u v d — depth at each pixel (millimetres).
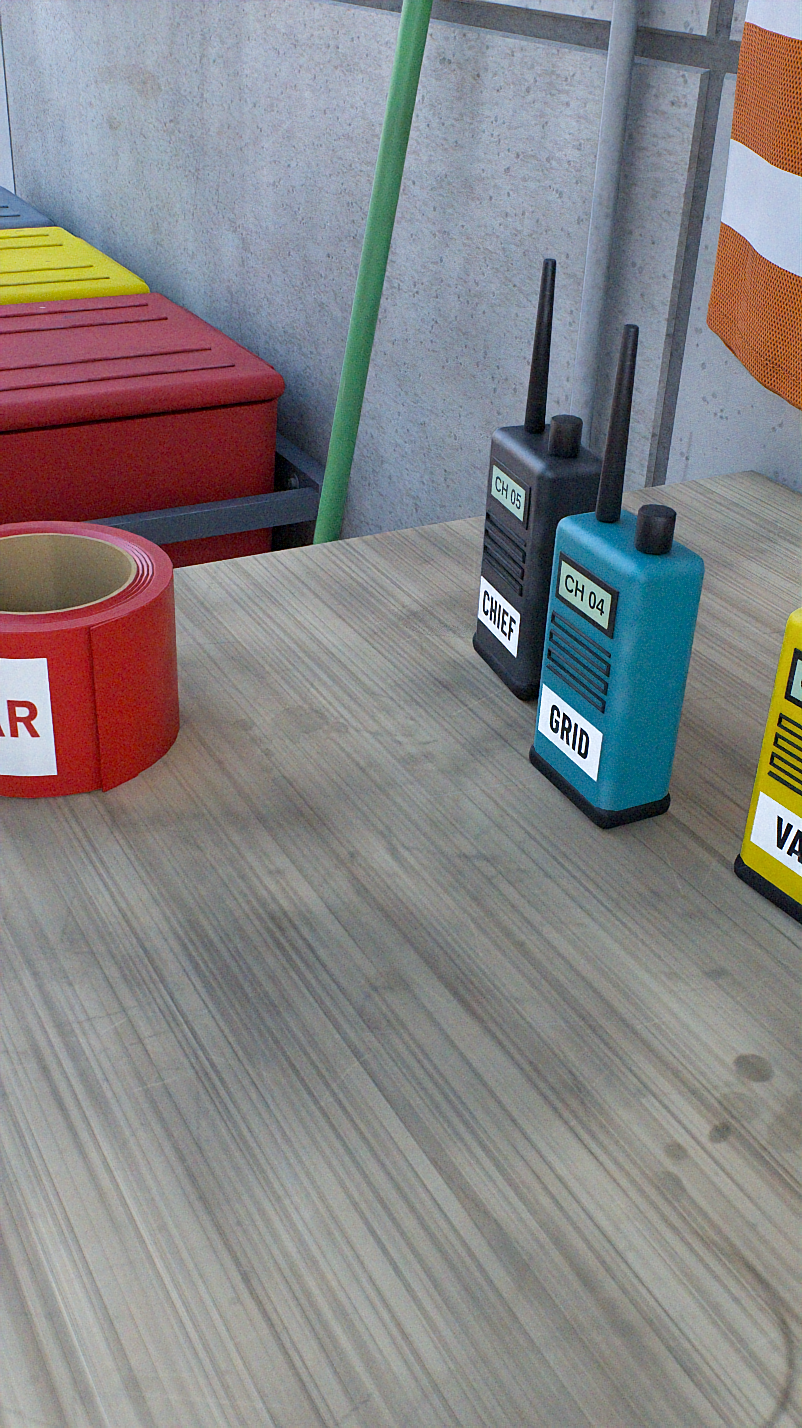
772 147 789
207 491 1482
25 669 540
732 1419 349
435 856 548
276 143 1483
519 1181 411
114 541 610
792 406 907
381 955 495
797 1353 366
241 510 1463
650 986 487
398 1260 385
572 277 1082
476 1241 392
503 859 548
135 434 1411
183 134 1699
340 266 1414
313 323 1494
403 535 821
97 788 576
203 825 559
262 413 1470
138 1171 407
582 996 481
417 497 1373
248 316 1641
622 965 496
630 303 1028
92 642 541
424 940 503
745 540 837
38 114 2193
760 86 794
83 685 551
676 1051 460
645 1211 403
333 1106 433
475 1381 355
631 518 551
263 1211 397
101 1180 404
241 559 781
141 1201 398
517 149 1110
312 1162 413
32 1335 360
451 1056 454
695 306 967
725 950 506
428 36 1188
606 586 527
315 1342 362
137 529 1416
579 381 1066
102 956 488
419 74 1141
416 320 1304
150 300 1686
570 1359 361
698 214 952
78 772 568
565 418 607
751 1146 426
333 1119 428
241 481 1496
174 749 607
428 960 494
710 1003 481
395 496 1412
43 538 612
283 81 1439
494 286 1179
